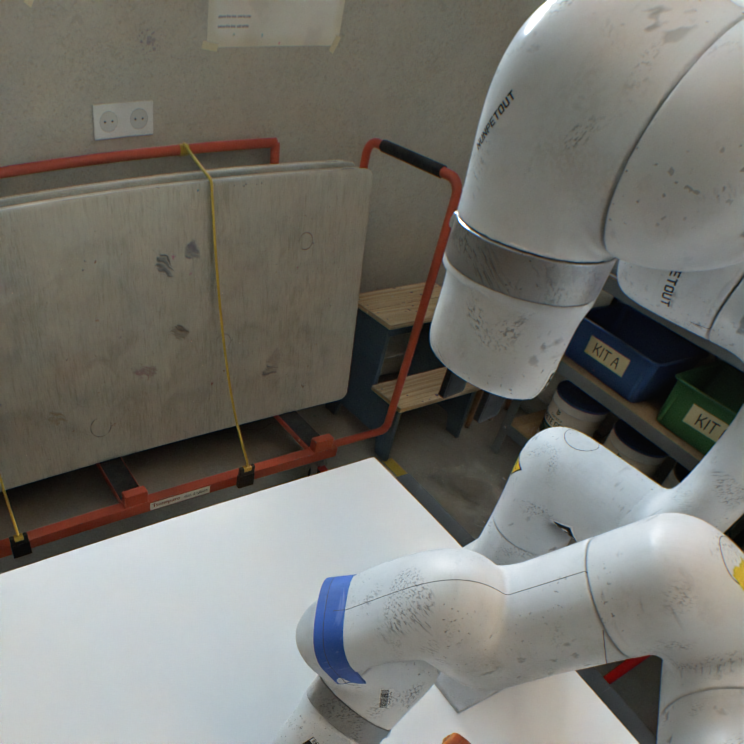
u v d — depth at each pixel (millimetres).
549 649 362
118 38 1324
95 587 763
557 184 216
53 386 1690
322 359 2020
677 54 178
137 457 2218
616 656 341
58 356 1639
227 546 809
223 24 1385
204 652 709
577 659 356
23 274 1458
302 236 1697
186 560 793
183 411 1927
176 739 642
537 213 228
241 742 641
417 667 472
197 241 1586
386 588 419
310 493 876
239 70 1483
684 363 1691
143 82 1418
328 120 1680
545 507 524
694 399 1580
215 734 646
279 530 829
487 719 660
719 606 292
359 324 2079
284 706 668
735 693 298
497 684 411
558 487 504
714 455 391
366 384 2170
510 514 560
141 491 1798
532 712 666
